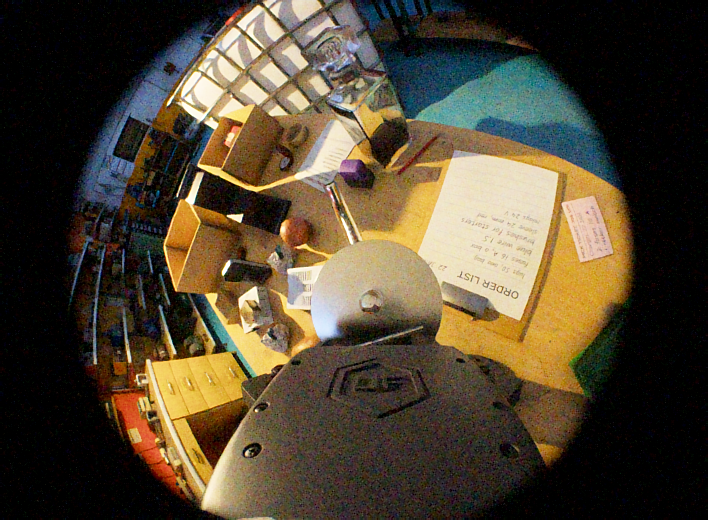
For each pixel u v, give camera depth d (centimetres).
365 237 42.2
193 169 46.8
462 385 6.5
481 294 29.7
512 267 27.9
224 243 61.8
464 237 32.2
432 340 14.0
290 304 45.1
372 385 7.2
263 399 6.5
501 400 5.3
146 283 239.2
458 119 115.2
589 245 21.8
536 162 27.4
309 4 54.4
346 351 10.5
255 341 54.5
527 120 92.0
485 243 30.4
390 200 40.6
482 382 6.6
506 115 99.1
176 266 66.7
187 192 47.9
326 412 5.6
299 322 47.5
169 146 374.0
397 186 40.3
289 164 57.7
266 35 65.0
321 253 47.2
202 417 112.2
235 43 65.7
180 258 72.8
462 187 33.4
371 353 10.0
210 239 57.5
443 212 34.5
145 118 294.3
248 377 170.8
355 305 15.2
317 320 15.6
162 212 436.2
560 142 81.2
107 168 278.8
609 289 19.3
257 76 85.1
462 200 33.1
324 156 51.7
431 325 14.1
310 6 55.5
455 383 6.7
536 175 27.0
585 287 21.8
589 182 22.1
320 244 47.8
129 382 116.2
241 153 56.2
